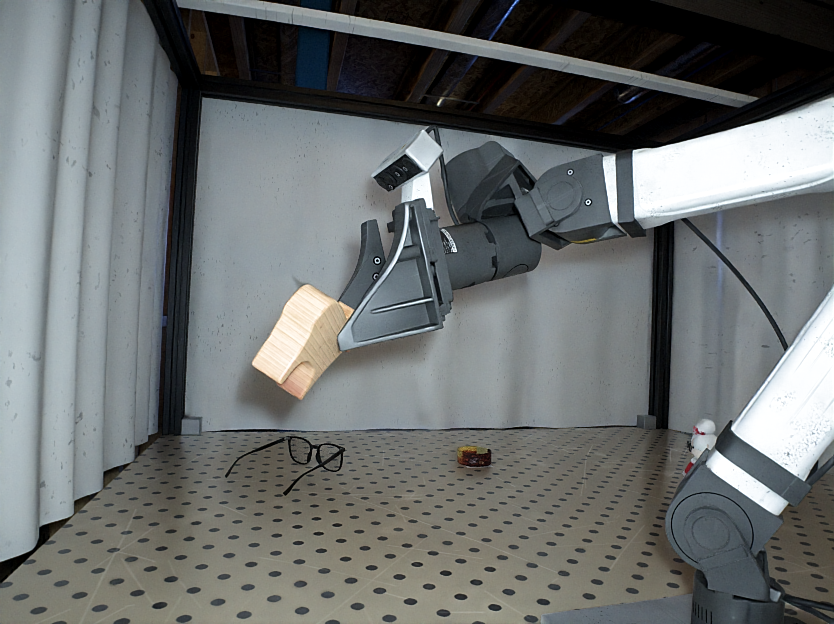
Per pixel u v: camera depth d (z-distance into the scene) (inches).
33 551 44.69
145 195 38.03
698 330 55.85
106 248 30.13
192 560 21.97
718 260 53.30
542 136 54.53
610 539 26.22
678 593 20.68
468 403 55.06
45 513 24.57
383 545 24.61
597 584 21.38
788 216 45.12
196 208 48.01
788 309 44.82
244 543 24.03
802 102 42.74
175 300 45.66
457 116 52.55
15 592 18.26
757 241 48.65
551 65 42.53
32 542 21.83
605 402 59.02
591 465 41.03
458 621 18.32
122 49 30.71
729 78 109.51
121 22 30.39
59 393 25.25
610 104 141.56
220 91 46.52
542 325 57.19
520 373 56.54
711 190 15.02
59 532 23.77
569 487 35.00
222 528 25.62
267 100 47.95
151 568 20.99
